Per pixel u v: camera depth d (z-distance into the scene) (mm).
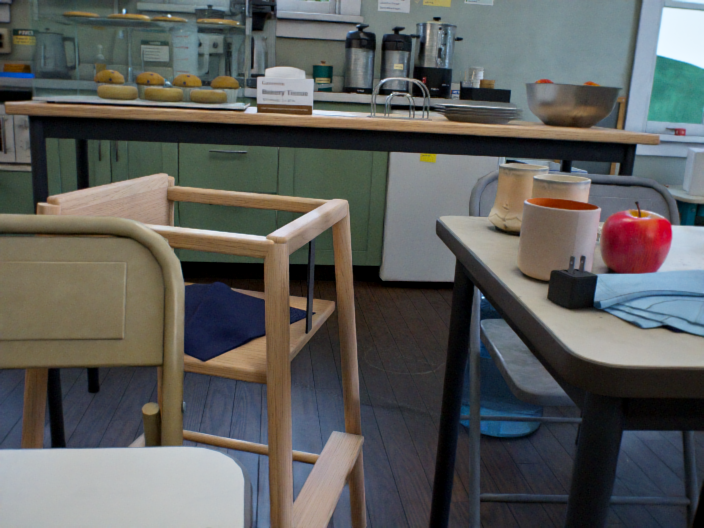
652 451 1776
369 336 2523
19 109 1369
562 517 1471
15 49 3261
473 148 1540
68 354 664
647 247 696
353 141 1505
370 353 2358
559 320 568
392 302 2952
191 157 2932
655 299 595
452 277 3166
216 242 841
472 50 3512
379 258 3151
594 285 601
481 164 3037
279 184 3007
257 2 2867
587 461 537
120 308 682
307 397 1993
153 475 311
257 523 1398
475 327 1325
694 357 498
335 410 1921
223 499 296
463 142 1534
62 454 324
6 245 675
